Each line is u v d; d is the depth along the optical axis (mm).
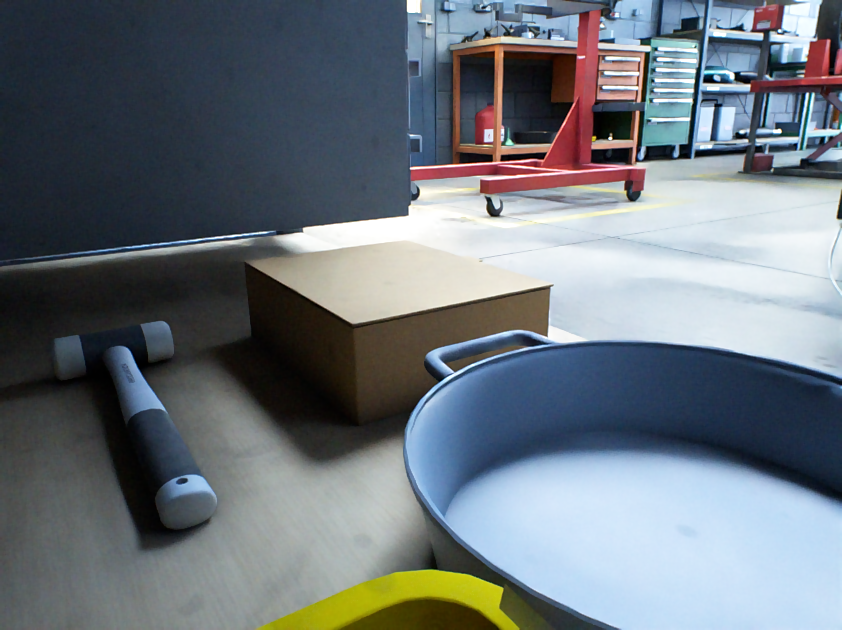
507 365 444
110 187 691
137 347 604
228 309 800
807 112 6546
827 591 315
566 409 468
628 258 1901
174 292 881
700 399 457
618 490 401
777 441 429
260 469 438
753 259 1868
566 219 2598
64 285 925
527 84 5137
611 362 468
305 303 544
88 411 528
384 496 405
